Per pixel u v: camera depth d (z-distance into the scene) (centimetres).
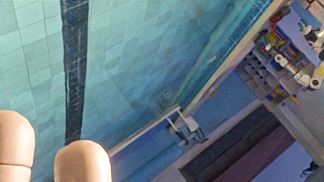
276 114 766.4
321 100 690.0
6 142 12.1
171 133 502.0
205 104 716.9
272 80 707.5
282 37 634.0
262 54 681.4
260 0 276.3
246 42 304.5
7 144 12.1
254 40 316.7
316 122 724.7
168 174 643.6
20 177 12.2
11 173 12.0
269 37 649.3
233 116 721.1
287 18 630.1
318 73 301.8
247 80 742.6
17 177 12.1
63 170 13.4
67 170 13.3
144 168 467.1
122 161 461.3
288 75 671.7
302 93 715.6
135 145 446.8
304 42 617.4
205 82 378.9
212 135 693.8
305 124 748.7
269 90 724.9
